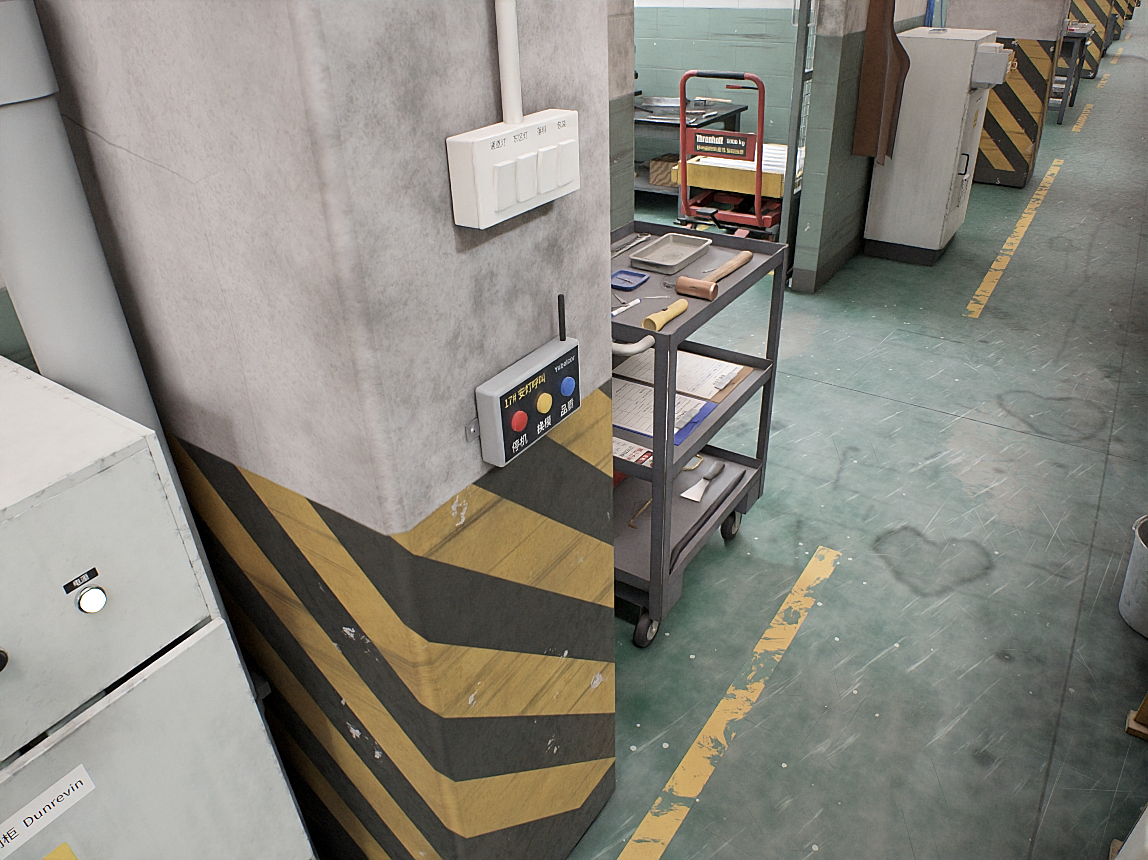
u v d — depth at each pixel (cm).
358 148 68.5
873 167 426.1
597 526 127.4
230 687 94.1
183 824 93.3
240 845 102.4
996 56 373.2
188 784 92.4
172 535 84.0
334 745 127.5
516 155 80.3
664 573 186.9
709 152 425.0
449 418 89.1
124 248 92.9
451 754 108.9
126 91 78.3
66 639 76.7
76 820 80.7
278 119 67.3
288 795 107.8
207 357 93.0
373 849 141.2
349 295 73.7
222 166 74.8
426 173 76.0
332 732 125.3
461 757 111.4
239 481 103.0
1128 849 139.5
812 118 365.4
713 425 188.4
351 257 72.0
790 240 406.0
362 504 88.0
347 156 67.8
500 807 125.9
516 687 119.4
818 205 382.6
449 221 80.5
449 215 80.3
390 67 68.9
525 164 80.5
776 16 501.5
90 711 79.9
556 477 112.4
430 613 96.0
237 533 110.9
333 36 63.2
